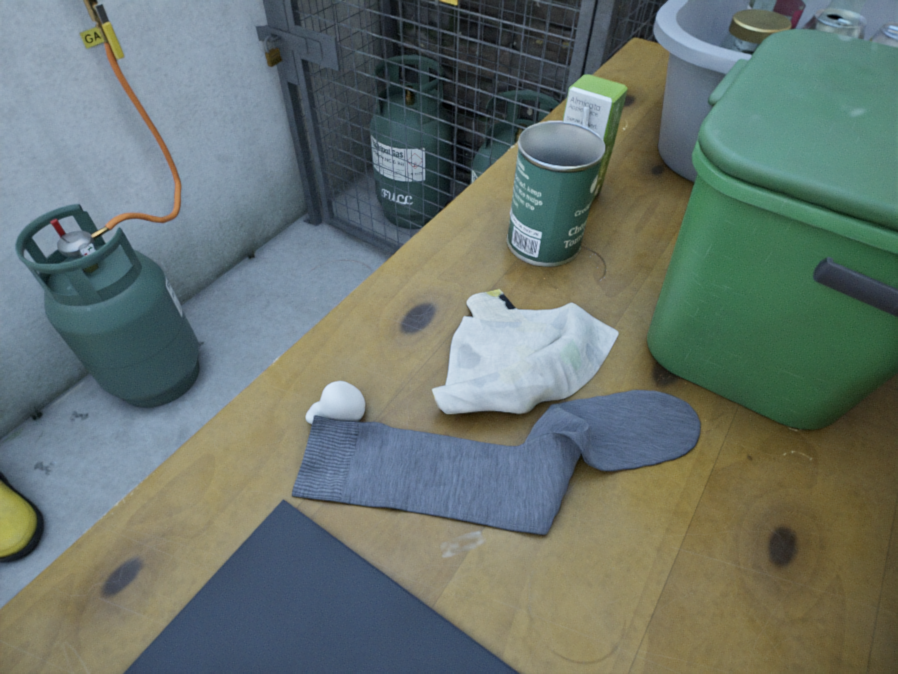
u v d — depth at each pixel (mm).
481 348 460
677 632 344
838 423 439
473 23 1680
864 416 443
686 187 637
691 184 641
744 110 347
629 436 428
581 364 456
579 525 386
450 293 528
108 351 1255
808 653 337
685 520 389
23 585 1182
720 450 423
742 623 347
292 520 384
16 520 1219
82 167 1280
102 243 1301
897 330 332
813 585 362
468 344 469
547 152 537
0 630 342
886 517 391
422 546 376
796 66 385
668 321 437
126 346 1262
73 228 1324
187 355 1424
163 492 400
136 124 1341
